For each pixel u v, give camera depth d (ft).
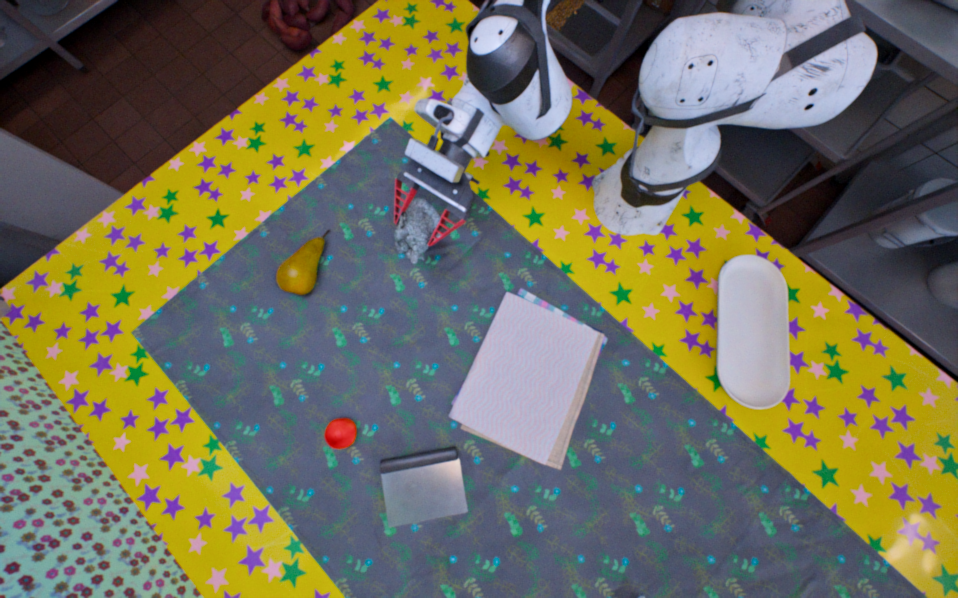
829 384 2.201
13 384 2.056
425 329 2.284
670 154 1.688
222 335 2.282
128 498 2.067
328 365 2.238
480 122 1.672
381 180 2.516
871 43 1.235
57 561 1.603
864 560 1.990
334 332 2.283
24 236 4.033
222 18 6.470
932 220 4.135
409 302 2.323
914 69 4.307
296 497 2.074
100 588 1.649
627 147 2.567
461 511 2.048
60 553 1.633
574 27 5.404
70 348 2.272
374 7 2.853
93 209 4.913
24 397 2.048
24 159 4.031
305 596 1.968
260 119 2.633
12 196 4.180
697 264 2.373
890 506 2.051
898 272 4.690
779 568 1.984
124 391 2.212
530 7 1.214
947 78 2.993
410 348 2.259
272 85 2.697
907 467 2.096
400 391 2.201
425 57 2.746
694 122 1.441
